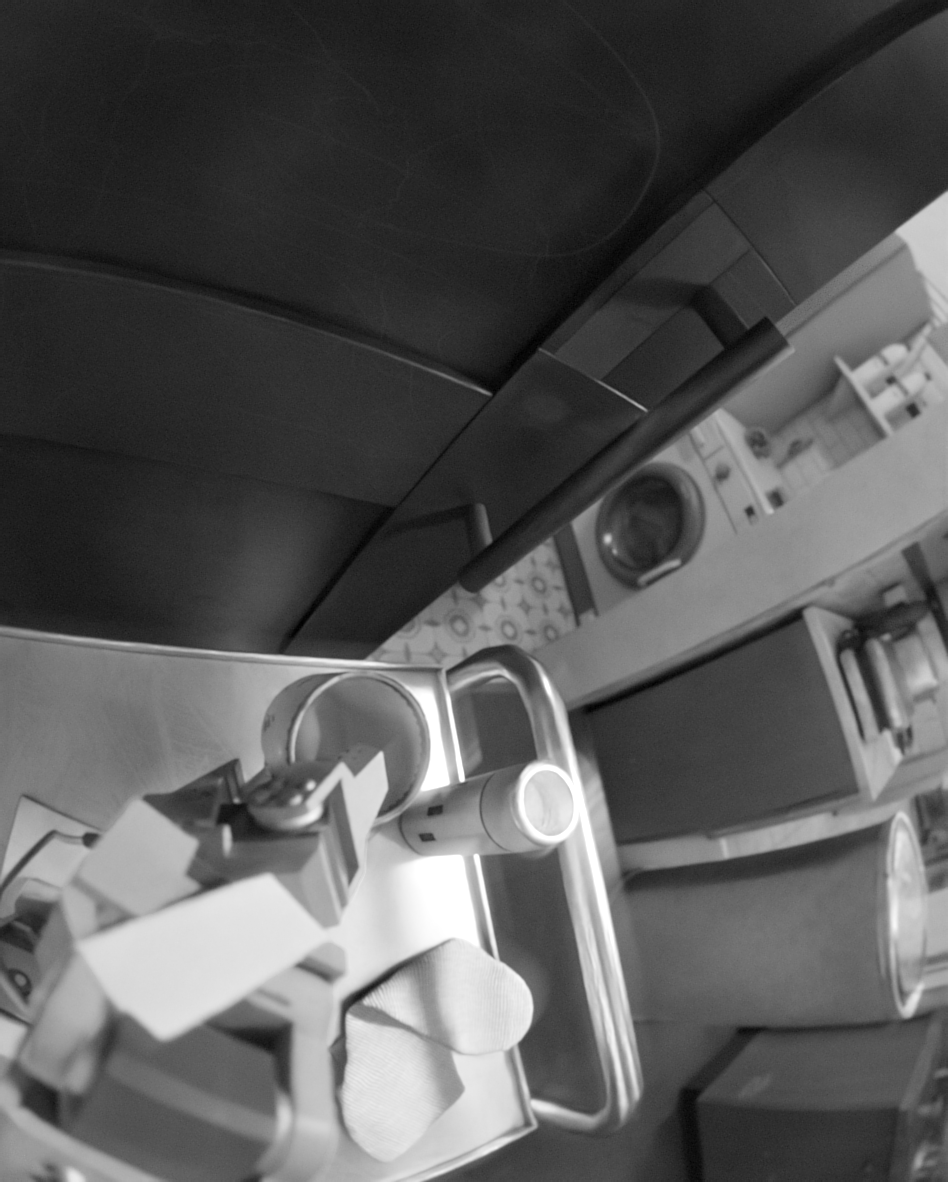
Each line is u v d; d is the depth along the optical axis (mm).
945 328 972
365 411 266
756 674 1137
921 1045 714
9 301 130
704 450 1529
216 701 284
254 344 207
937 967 987
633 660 1308
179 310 177
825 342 1385
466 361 259
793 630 1072
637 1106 194
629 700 1445
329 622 509
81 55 59
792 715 1042
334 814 149
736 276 212
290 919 88
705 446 1527
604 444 331
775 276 212
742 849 1949
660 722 1346
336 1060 207
